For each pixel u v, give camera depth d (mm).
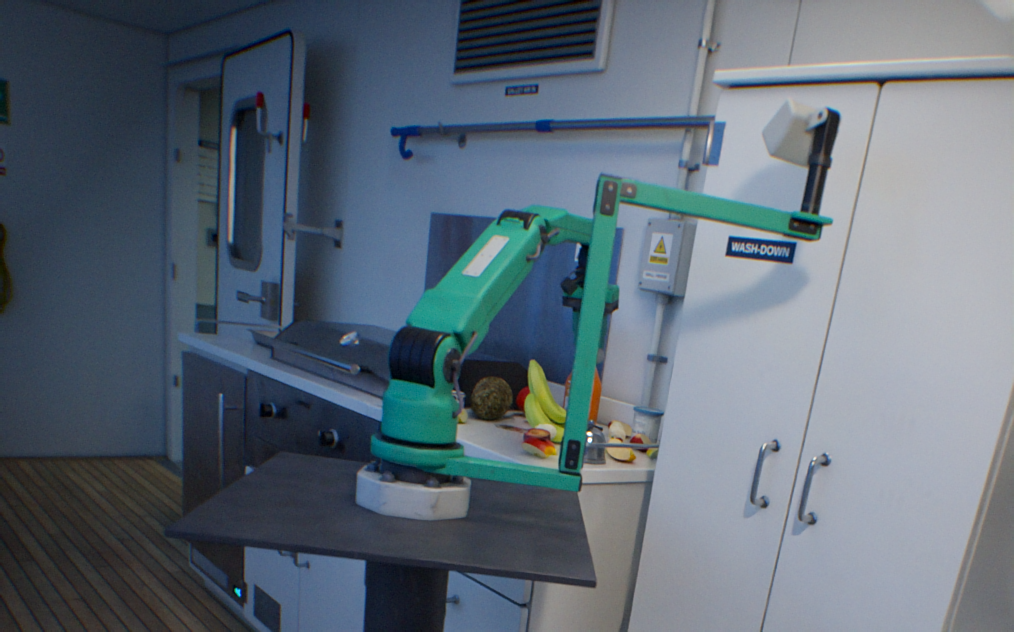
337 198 3272
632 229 2232
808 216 1212
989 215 1196
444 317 1271
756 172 1456
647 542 1758
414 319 1275
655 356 2198
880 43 1694
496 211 2610
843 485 1423
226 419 2712
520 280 1405
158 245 4634
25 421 4499
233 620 3025
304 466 1474
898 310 1313
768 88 1416
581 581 1142
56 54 4017
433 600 1363
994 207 1190
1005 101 1157
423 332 1241
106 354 4653
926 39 1628
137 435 4910
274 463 1460
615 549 1873
